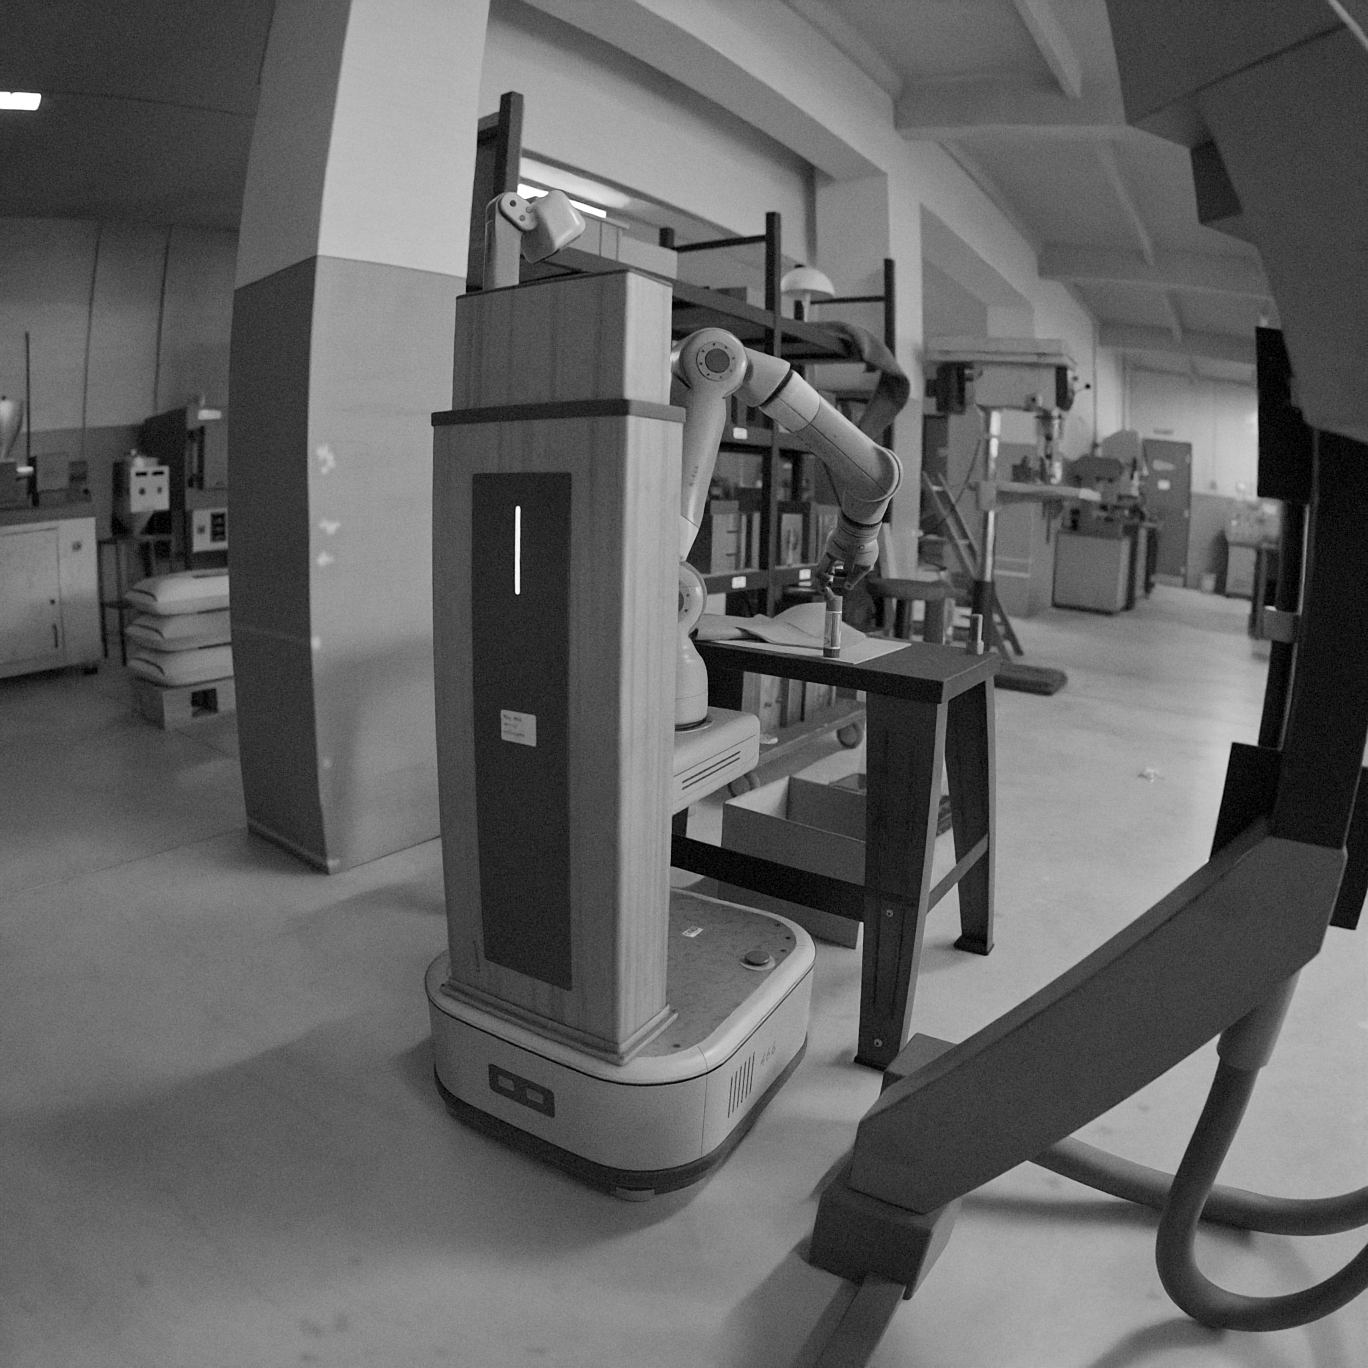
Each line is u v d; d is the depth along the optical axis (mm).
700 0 2429
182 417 4607
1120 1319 733
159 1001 1360
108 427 4835
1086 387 3897
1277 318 6373
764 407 1102
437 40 1703
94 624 3930
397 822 2089
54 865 1832
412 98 1704
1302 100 313
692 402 1055
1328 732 550
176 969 1474
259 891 1837
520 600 902
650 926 971
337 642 1879
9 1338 584
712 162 3428
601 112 2849
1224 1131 642
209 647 3218
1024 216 5507
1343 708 540
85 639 3899
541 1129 1014
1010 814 2432
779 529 3373
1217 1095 649
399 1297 820
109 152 3353
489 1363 739
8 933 1483
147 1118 1052
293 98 1649
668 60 2657
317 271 1647
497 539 903
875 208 3821
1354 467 504
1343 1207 679
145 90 2777
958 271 5411
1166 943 649
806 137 3359
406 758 2086
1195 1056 1234
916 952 1291
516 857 969
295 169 1665
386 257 1775
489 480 896
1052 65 2888
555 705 902
